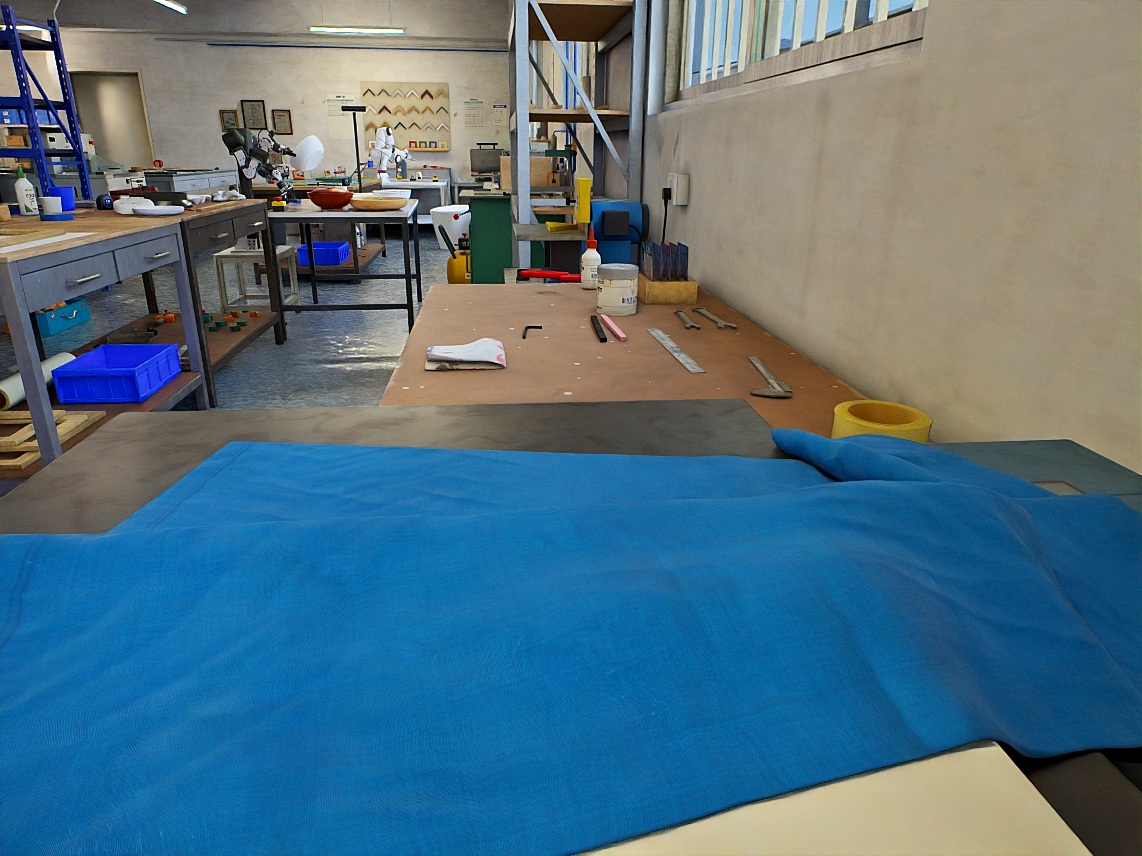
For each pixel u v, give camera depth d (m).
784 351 1.337
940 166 0.934
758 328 1.509
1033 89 0.771
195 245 3.291
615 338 1.416
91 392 2.863
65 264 2.288
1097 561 0.380
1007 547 0.305
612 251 2.438
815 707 0.217
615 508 0.306
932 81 0.947
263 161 4.737
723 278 1.829
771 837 0.179
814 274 1.310
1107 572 0.373
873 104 1.093
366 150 11.060
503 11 10.358
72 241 2.336
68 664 0.233
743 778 0.193
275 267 4.514
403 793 0.188
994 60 0.830
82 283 2.379
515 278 2.556
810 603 0.244
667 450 0.463
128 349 3.170
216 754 0.199
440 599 0.260
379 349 4.489
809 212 1.324
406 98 10.866
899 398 1.044
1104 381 0.691
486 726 0.209
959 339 0.905
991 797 0.191
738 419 0.518
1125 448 0.670
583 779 0.192
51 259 2.209
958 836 0.180
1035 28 0.766
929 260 0.963
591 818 0.181
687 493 0.399
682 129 2.181
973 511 0.317
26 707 0.215
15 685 0.224
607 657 0.229
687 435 0.488
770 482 0.410
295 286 5.373
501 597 0.256
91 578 0.265
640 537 0.287
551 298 1.790
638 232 2.386
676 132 2.252
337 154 11.038
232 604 0.258
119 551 0.273
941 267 0.938
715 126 1.861
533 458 0.442
